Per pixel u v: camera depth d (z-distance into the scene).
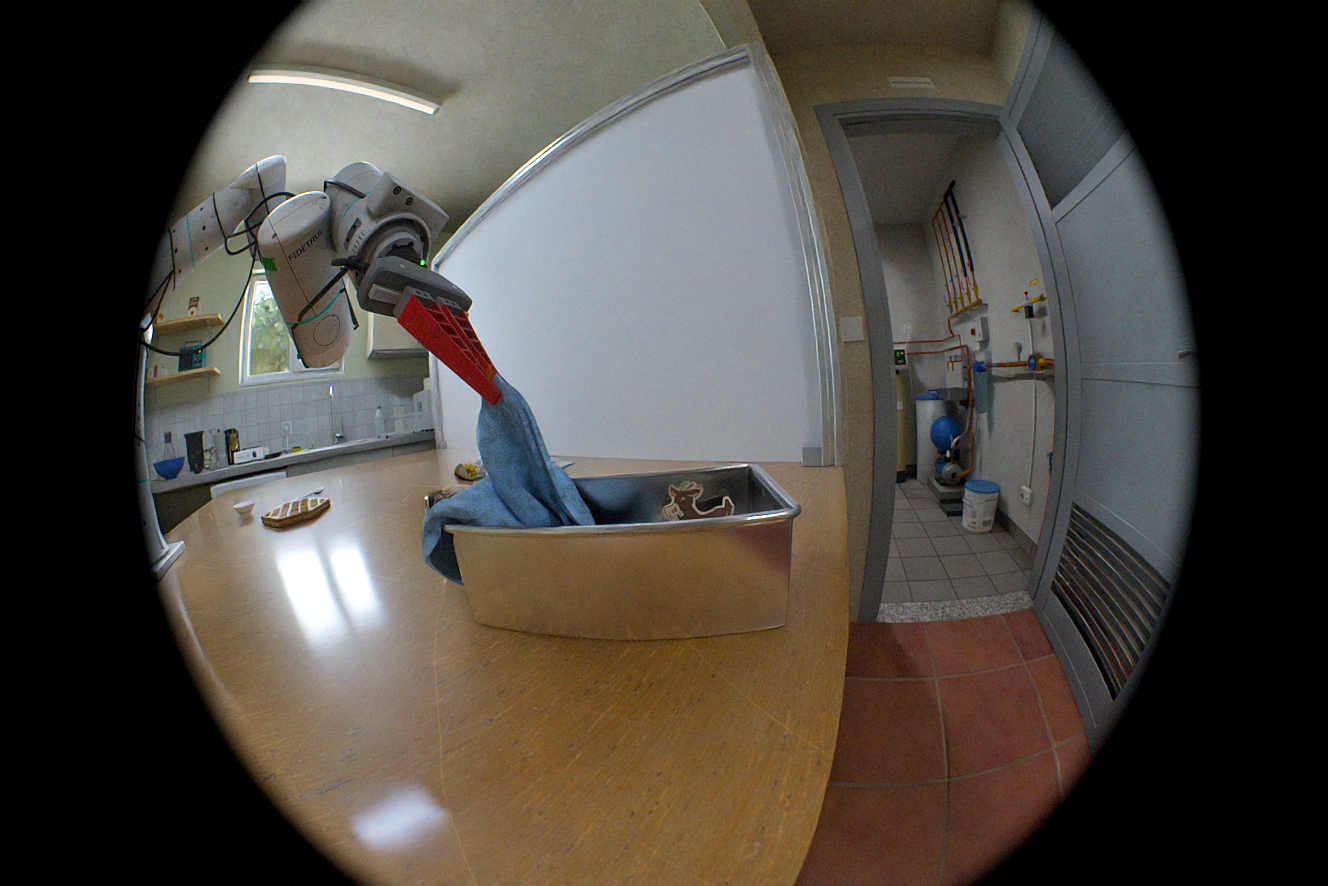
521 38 0.680
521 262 0.978
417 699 0.104
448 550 0.206
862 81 0.749
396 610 0.181
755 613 0.176
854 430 1.037
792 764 0.081
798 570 0.242
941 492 1.900
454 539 0.181
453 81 0.768
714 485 0.287
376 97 0.589
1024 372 1.052
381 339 1.499
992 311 1.350
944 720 0.444
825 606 0.188
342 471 0.846
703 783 0.080
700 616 0.178
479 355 0.229
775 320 0.599
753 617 0.177
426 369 2.061
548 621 0.182
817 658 0.143
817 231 0.497
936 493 2.001
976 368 1.549
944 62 0.480
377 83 0.504
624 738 0.107
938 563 1.234
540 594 0.181
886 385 0.954
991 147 0.735
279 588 0.133
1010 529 1.145
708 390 0.688
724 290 0.644
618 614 0.180
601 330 0.820
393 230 0.196
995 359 1.406
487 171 1.559
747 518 0.166
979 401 1.718
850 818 0.298
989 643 0.605
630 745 0.103
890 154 1.474
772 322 0.603
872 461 1.011
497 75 0.848
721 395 0.675
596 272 0.811
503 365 1.072
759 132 0.545
